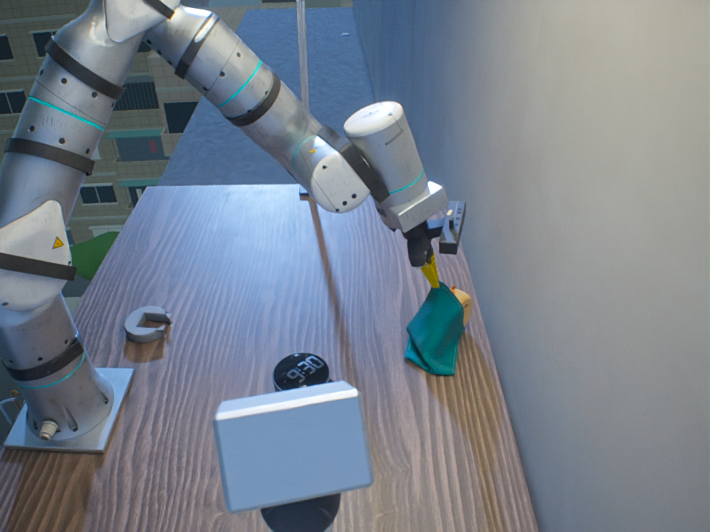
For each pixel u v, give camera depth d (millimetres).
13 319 751
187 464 876
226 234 1414
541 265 1036
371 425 942
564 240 926
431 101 2074
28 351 787
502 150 1246
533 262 1078
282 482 147
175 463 877
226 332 1125
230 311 1177
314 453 149
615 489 755
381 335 1119
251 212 1500
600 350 805
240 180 3368
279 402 151
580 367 875
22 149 642
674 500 610
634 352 707
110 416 936
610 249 767
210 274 1280
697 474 568
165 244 1379
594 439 824
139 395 990
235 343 1100
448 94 1778
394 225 903
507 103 1194
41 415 873
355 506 820
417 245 952
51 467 863
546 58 963
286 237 1402
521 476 858
